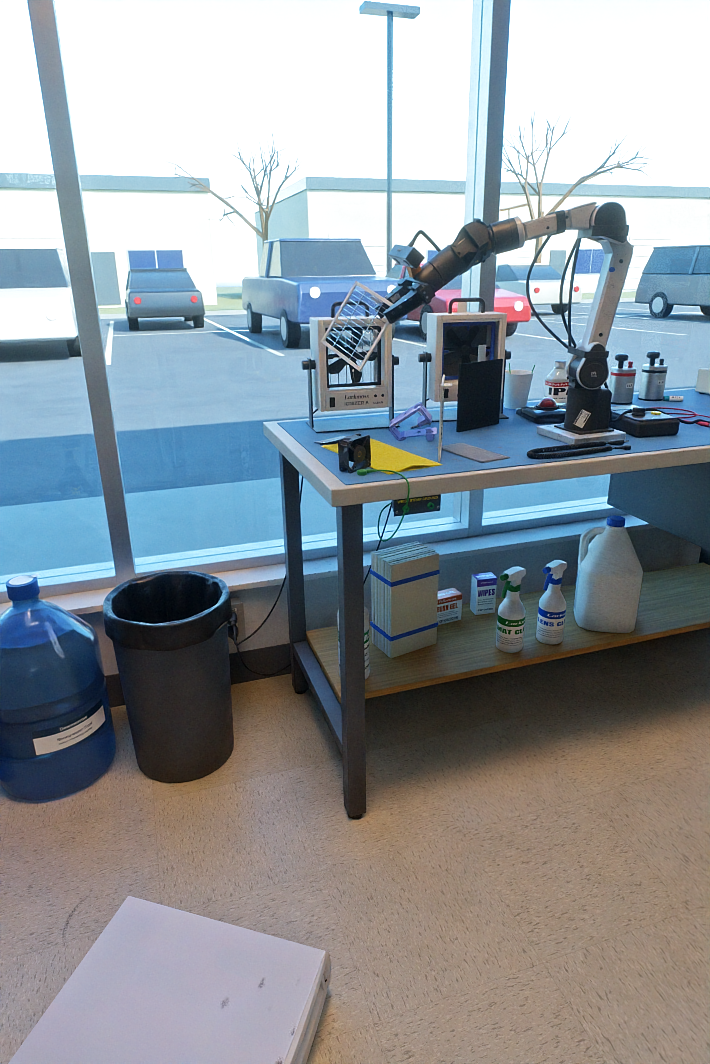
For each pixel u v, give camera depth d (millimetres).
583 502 2325
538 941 1183
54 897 1282
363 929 1210
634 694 1865
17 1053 937
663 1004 1078
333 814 1468
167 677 1453
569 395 1421
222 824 1446
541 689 1894
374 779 1568
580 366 1365
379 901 1263
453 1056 1011
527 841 1390
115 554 1793
